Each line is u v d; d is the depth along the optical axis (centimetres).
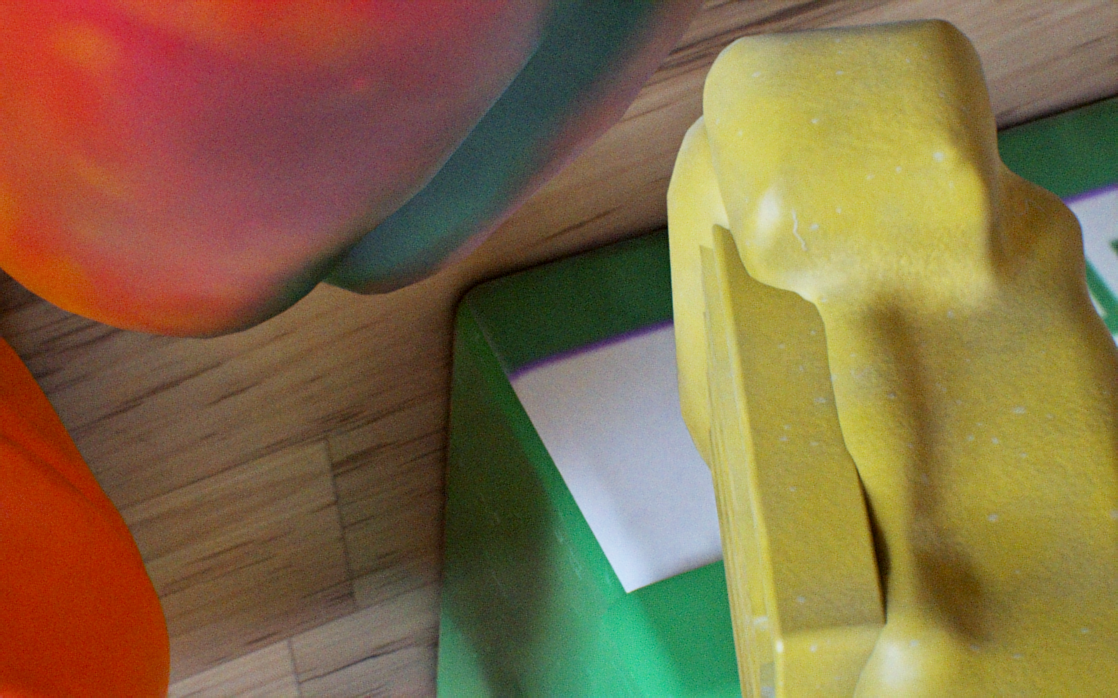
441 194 22.2
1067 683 12.6
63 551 26.4
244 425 33.0
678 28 21.1
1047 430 13.8
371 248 22.9
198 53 18.1
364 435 34.2
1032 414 13.8
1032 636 12.9
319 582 36.2
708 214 14.9
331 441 34.0
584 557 30.5
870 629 12.8
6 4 18.6
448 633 37.2
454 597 36.3
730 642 29.0
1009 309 14.4
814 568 13.1
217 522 34.3
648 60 21.2
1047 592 13.1
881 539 13.3
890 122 14.2
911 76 14.4
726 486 14.5
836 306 14.3
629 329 32.2
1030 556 13.3
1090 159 34.6
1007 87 34.6
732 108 14.6
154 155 19.2
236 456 33.4
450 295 32.9
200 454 33.1
